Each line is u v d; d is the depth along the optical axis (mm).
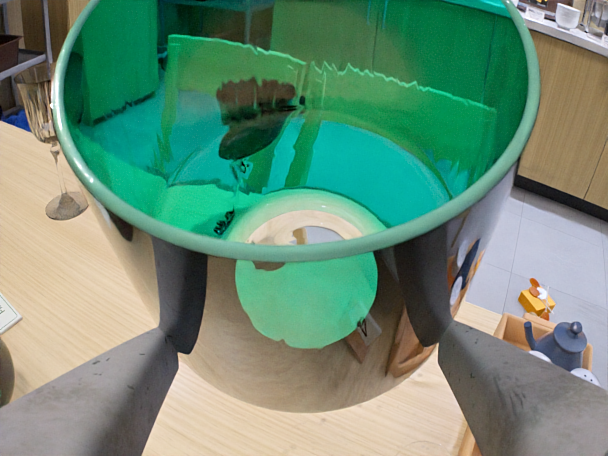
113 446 86
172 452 379
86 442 78
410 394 454
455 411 438
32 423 78
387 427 421
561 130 1966
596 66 1729
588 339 1482
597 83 1765
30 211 631
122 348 121
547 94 1915
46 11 1752
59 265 549
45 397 90
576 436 73
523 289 1677
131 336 478
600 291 1697
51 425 79
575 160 2001
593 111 1840
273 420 419
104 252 578
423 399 449
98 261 564
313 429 415
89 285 529
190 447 386
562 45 1763
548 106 1941
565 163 2035
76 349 452
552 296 1656
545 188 2226
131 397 101
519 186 2294
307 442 403
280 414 425
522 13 1876
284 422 418
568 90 1854
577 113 1885
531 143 2074
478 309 557
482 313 552
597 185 2001
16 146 787
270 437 404
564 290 1688
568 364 414
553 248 1904
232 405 427
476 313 551
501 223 2016
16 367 418
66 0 1840
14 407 83
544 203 2202
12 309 474
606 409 79
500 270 1756
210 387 441
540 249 1889
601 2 1719
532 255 1850
